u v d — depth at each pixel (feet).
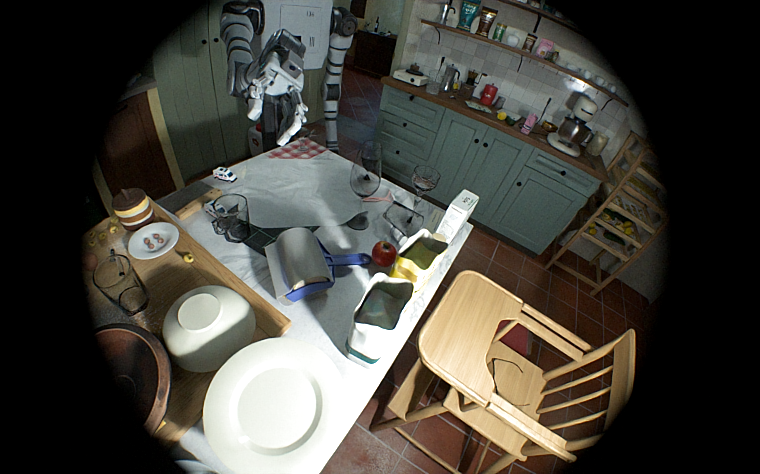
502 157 6.045
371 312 1.500
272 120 4.013
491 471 2.493
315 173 3.028
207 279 1.750
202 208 2.313
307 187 2.812
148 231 1.874
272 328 1.612
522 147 5.669
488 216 7.076
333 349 1.673
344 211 2.649
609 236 6.004
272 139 4.234
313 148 3.432
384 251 2.104
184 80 5.112
